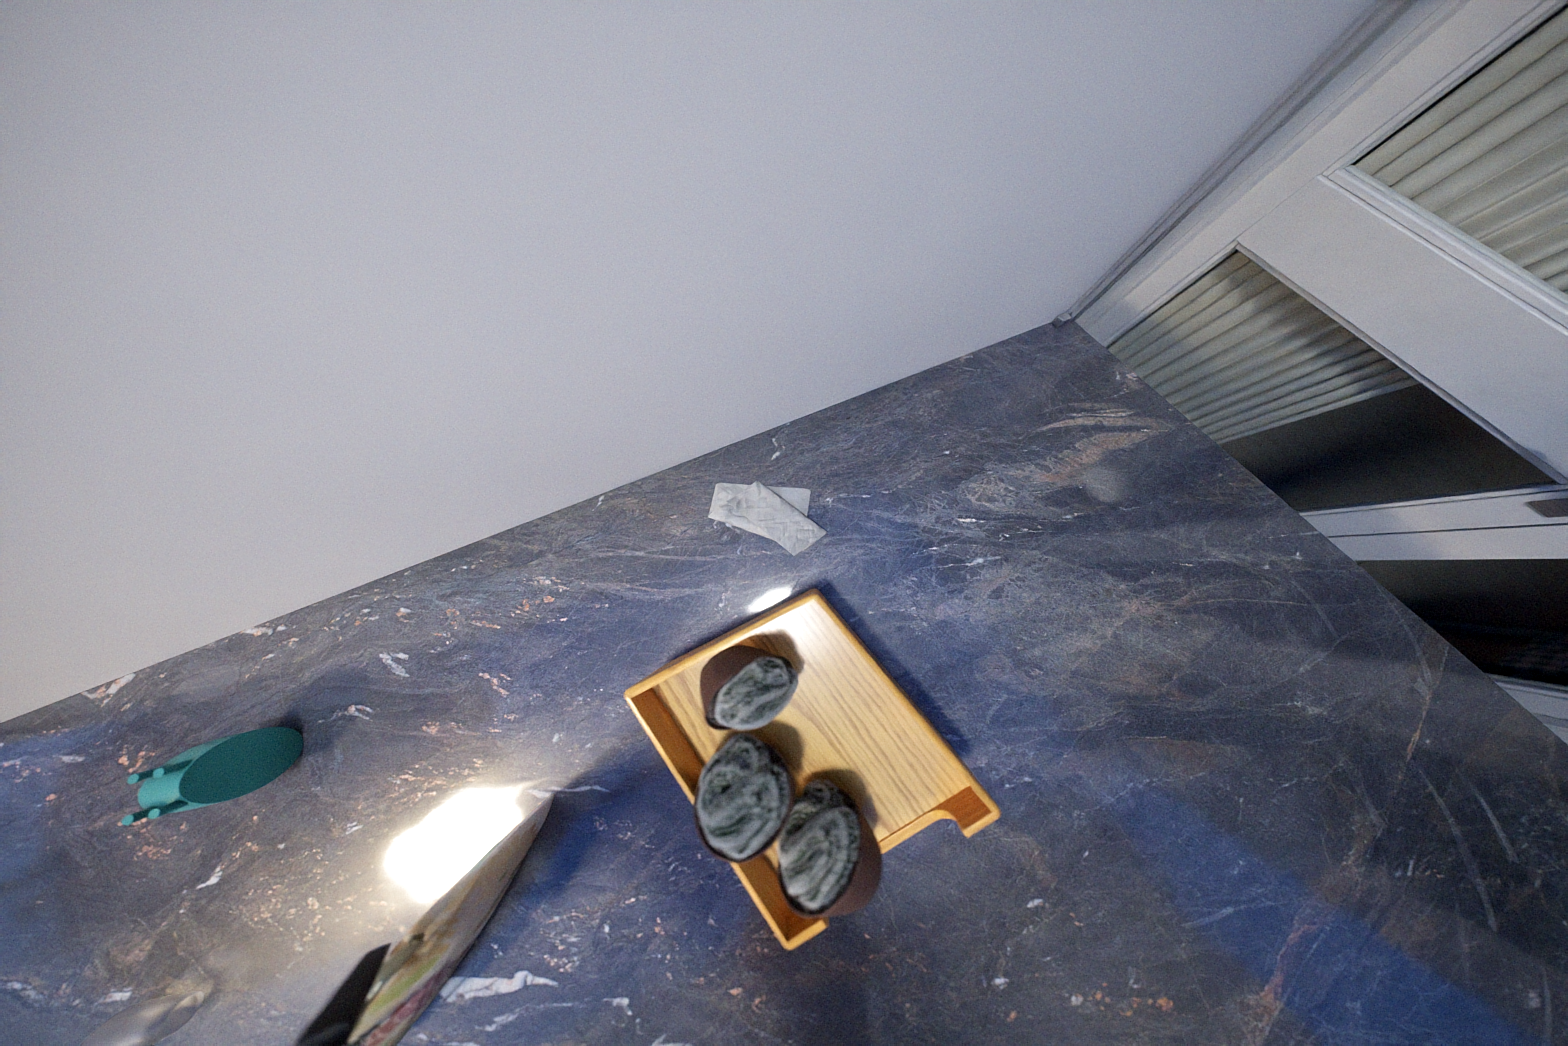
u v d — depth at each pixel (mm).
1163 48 236
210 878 412
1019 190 302
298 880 410
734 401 439
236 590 393
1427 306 483
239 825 426
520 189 173
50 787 440
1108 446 544
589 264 219
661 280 248
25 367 163
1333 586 483
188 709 462
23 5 97
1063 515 516
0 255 132
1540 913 385
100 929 400
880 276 333
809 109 190
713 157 193
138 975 389
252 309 175
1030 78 220
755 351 363
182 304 164
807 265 287
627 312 261
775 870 354
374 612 492
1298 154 498
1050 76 223
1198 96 284
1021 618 477
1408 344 512
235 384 203
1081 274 490
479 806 427
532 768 438
